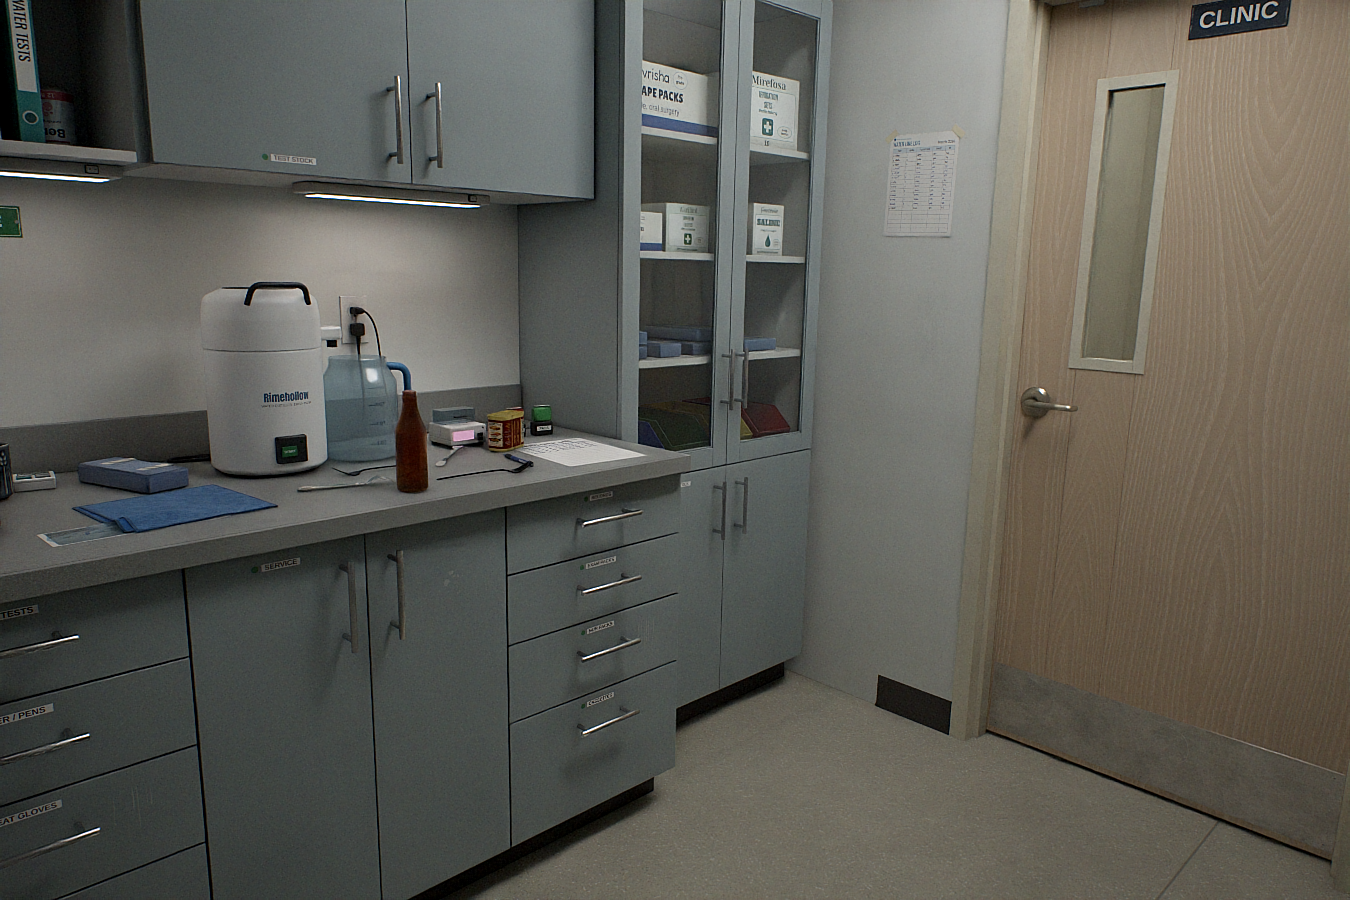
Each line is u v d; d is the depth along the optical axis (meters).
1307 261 2.065
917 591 2.788
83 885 1.423
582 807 2.150
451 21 1.976
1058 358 2.486
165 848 1.501
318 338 1.913
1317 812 2.183
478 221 2.479
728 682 2.823
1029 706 2.668
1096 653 2.512
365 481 1.856
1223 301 2.192
